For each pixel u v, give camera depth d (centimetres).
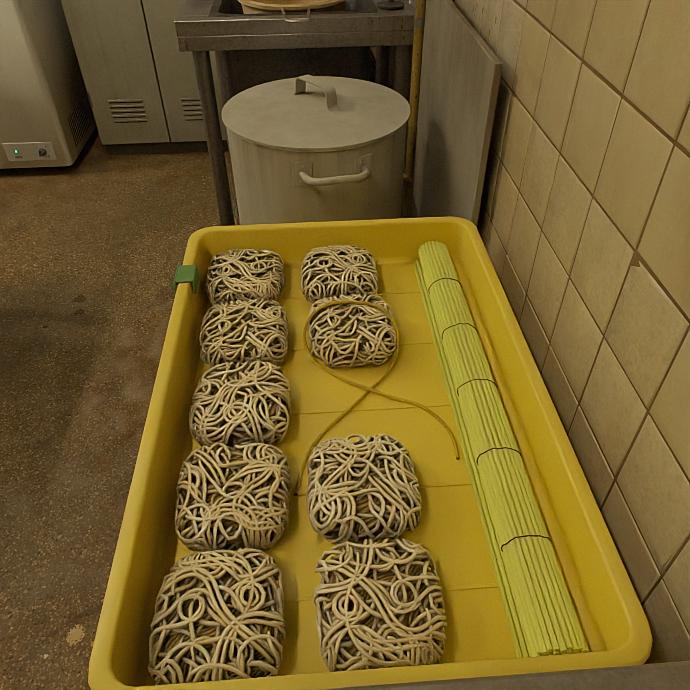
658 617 52.6
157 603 50.5
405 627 47.8
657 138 49.1
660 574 52.2
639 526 55.0
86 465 139.4
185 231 215.3
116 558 50.0
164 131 253.2
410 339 79.8
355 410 70.5
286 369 75.8
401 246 92.1
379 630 47.7
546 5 69.9
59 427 148.0
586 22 60.2
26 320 178.8
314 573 55.7
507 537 55.0
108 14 223.0
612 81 55.8
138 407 152.7
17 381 159.9
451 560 56.6
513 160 83.9
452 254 93.3
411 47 141.1
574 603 53.5
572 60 63.8
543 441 61.7
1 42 213.0
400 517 55.8
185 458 65.6
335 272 85.2
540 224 75.2
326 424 69.0
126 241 210.6
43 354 167.7
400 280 89.7
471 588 54.4
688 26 44.4
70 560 121.9
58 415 150.9
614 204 56.6
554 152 69.7
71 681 105.1
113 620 46.2
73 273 196.5
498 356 75.5
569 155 65.9
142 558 52.8
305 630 51.9
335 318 76.6
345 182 97.6
